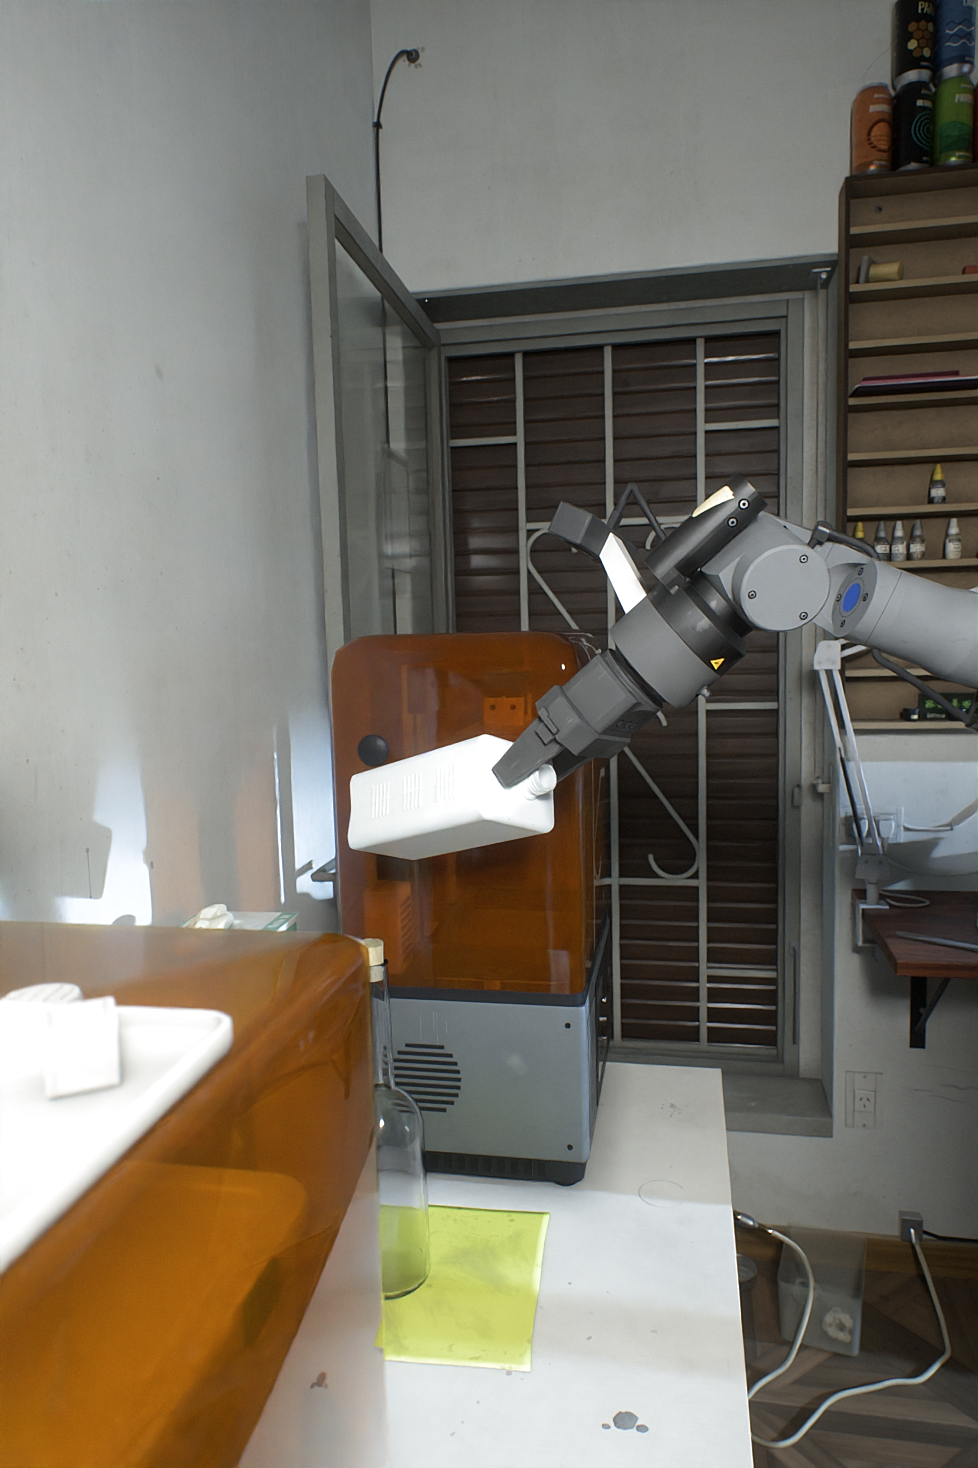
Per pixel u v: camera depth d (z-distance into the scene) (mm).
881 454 1777
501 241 1941
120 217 1072
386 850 898
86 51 1012
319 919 1640
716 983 2254
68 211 981
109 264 1051
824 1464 1546
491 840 859
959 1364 1745
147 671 1120
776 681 2154
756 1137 2035
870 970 1955
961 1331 1825
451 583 2227
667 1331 848
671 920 2255
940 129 1716
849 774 1922
